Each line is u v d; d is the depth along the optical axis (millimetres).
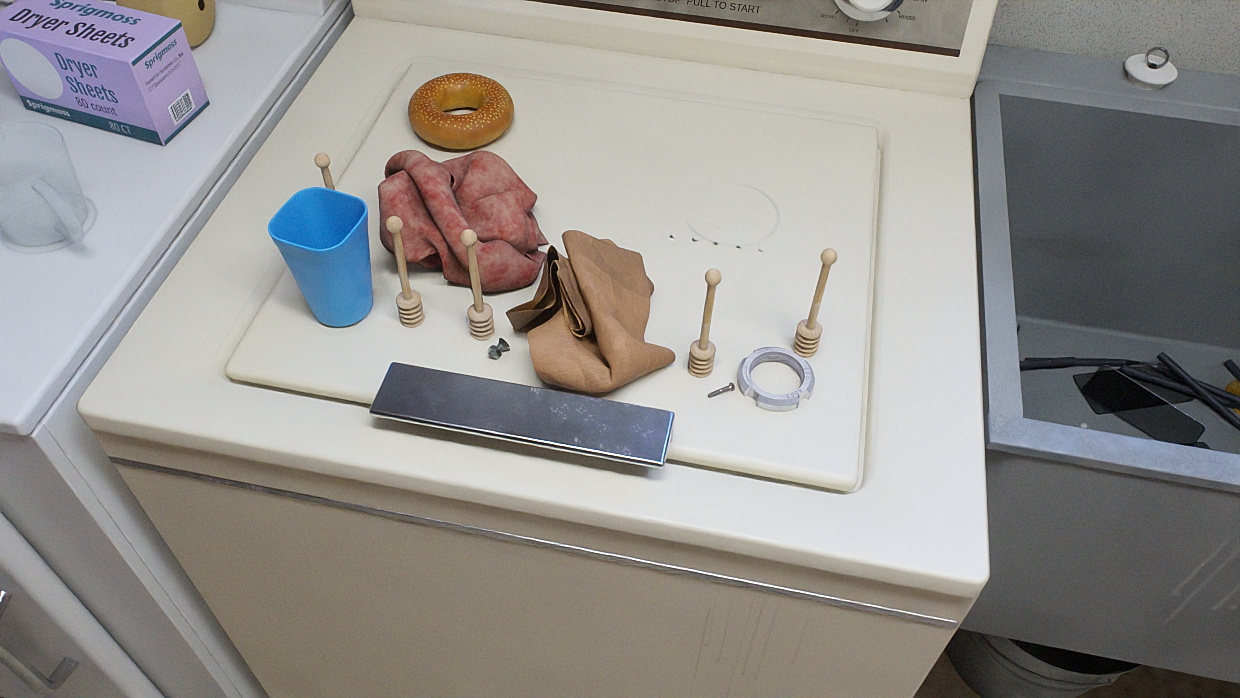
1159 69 1136
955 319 823
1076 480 829
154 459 783
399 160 831
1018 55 1182
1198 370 1304
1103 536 888
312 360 777
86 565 930
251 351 781
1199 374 1300
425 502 745
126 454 786
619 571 765
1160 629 999
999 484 859
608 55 1065
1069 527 887
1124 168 1167
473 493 712
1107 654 1066
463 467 716
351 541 821
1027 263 1294
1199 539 860
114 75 895
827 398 763
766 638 800
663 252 866
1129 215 1211
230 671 1146
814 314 760
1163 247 1234
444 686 1037
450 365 776
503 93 962
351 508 774
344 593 906
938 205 917
